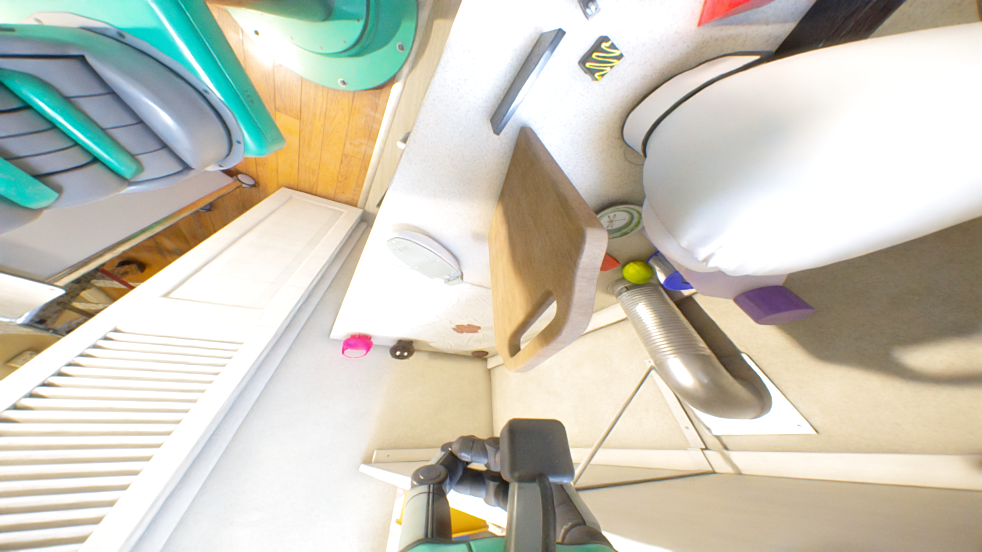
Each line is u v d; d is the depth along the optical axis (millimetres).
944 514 195
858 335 379
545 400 829
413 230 465
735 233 148
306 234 1091
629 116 289
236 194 1296
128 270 1696
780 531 167
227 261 867
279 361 810
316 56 805
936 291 342
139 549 493
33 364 537
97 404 536
